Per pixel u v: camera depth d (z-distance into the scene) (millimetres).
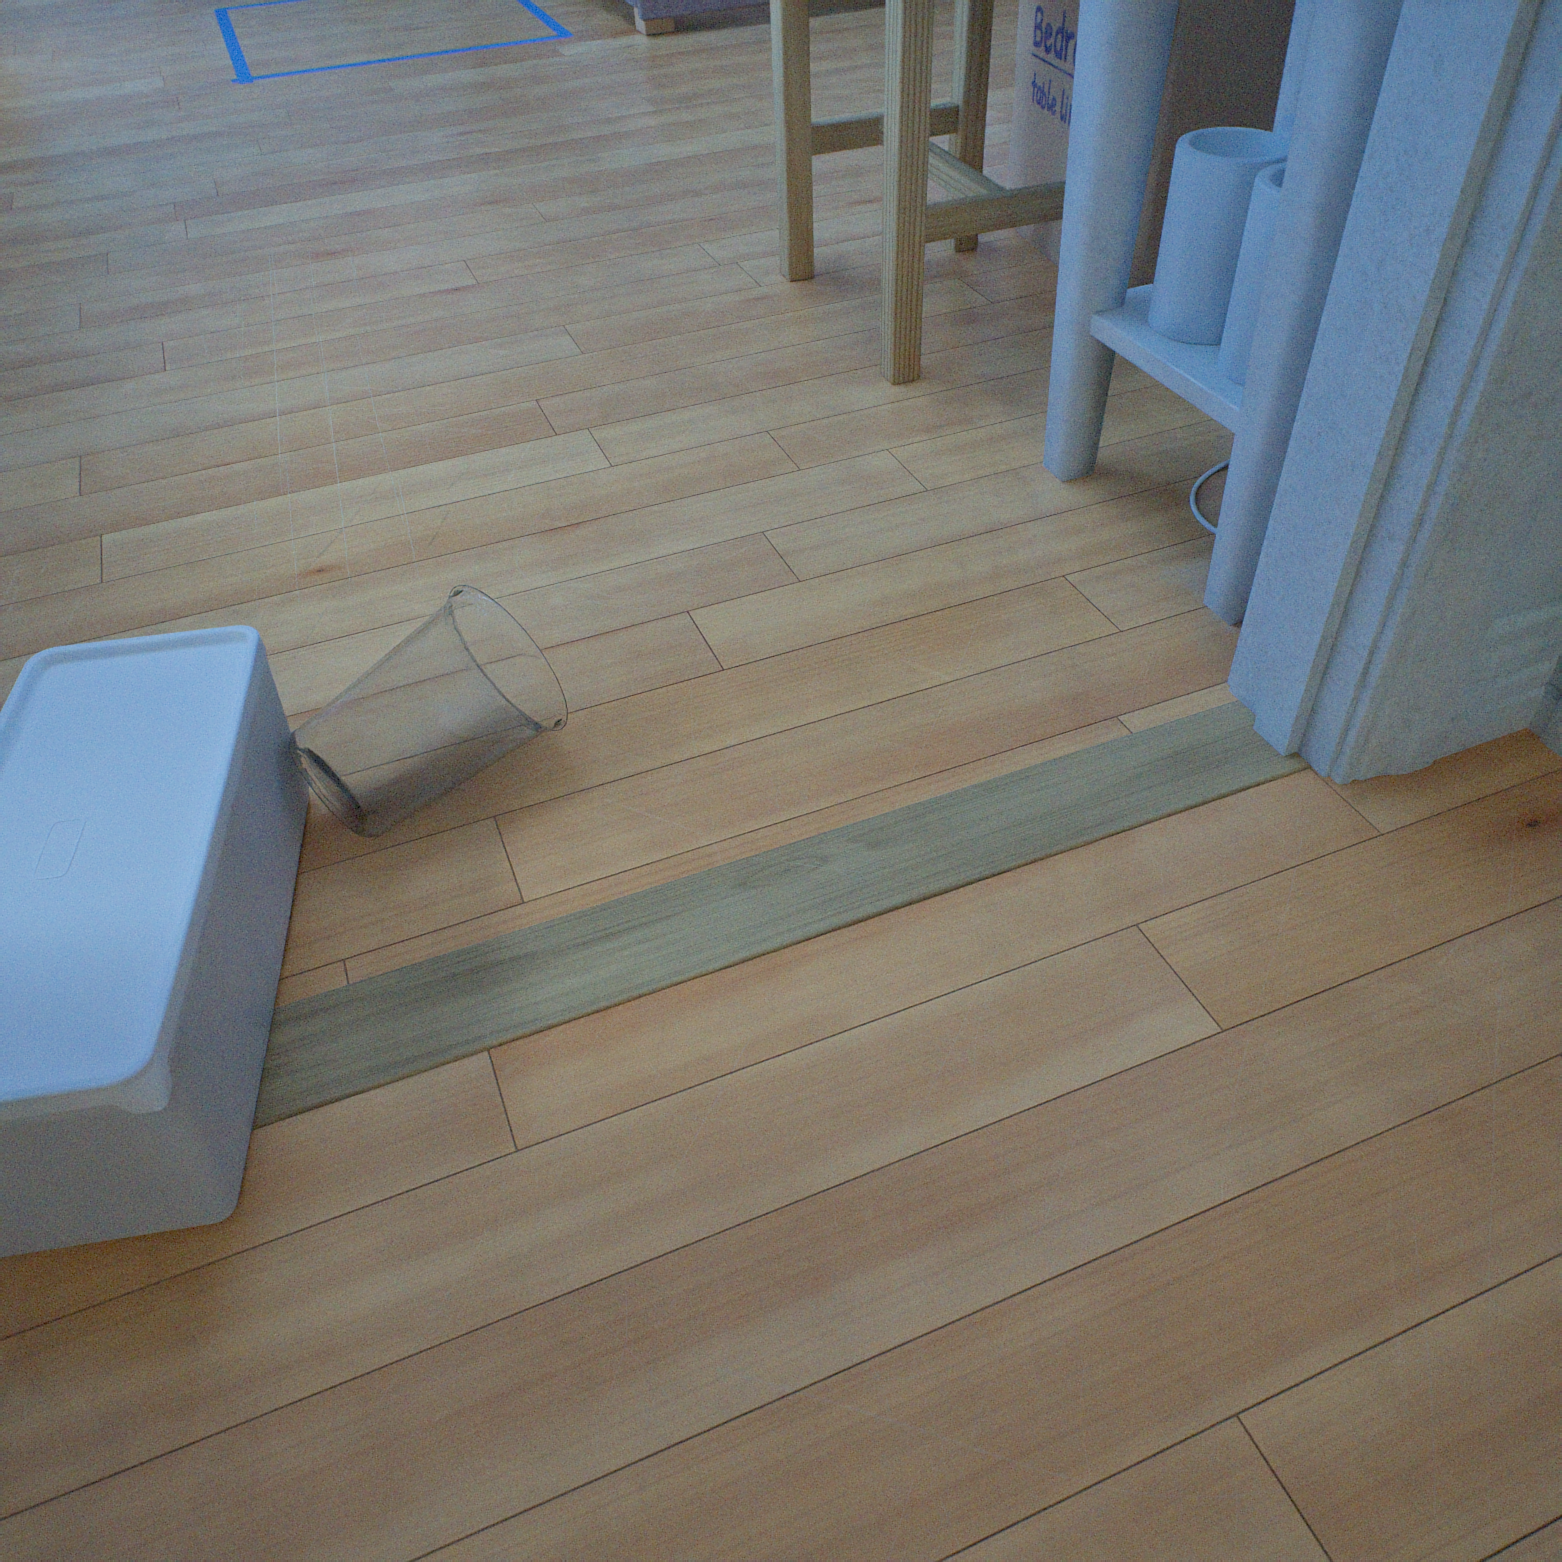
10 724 698
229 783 656
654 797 824
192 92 2161
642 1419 539
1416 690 767
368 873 783
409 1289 585
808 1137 636
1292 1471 515
